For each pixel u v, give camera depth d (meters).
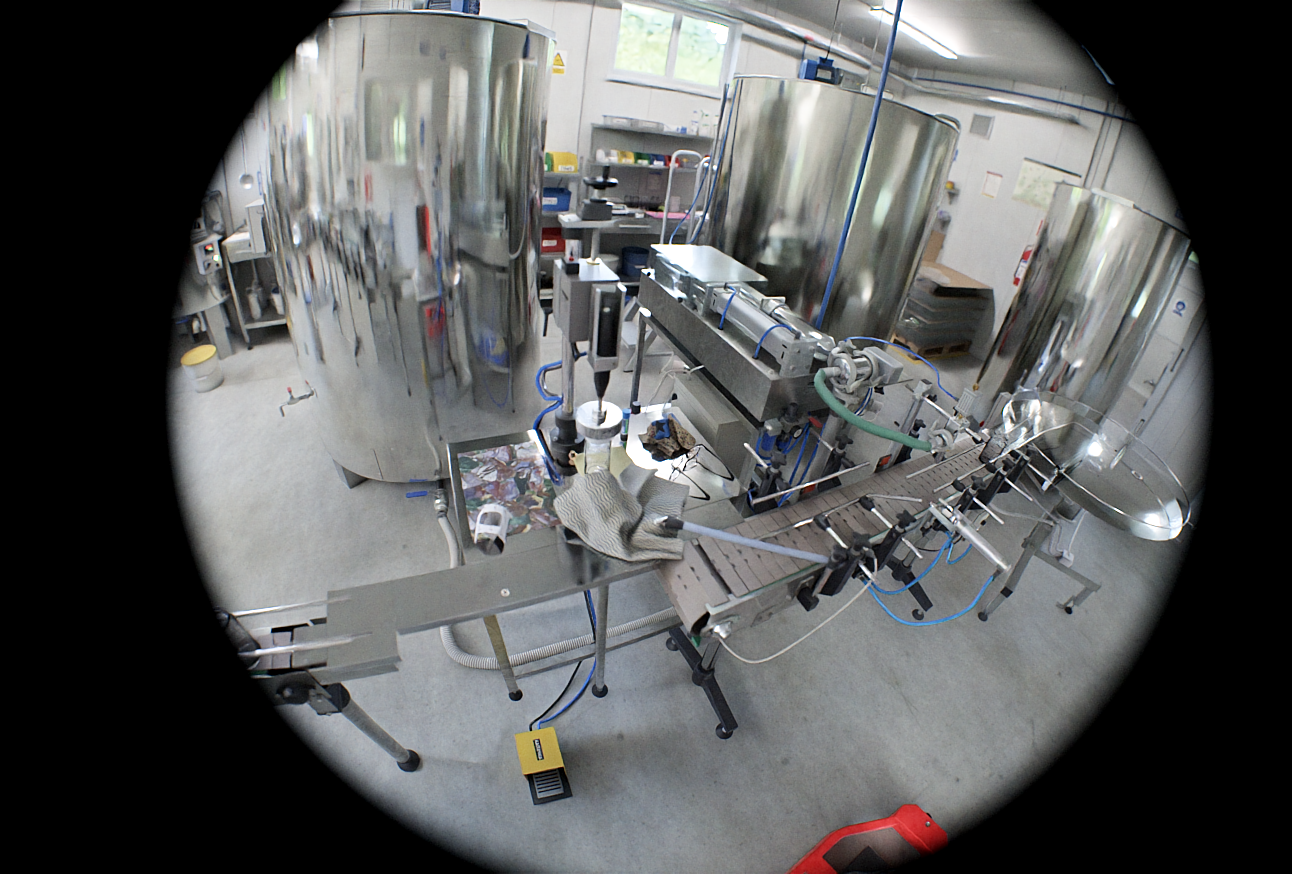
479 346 1.803
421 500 2.067
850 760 1.339
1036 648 1.769
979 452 1.649
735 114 2.179
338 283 1.379
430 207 1.387
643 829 1.085
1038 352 2.701
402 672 1.356
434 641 1.496
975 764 1.300
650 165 4.076
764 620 1.118
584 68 3.509
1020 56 3.023
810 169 1.987
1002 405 2.200
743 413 1.540
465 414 1.896
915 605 1.980
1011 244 4.386
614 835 1.055
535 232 1.918
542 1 3.012
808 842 1.081
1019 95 3.832
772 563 1.084
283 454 2.076
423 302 1.543
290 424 2.281
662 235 3.389
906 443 1.158
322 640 0.690
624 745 1.322
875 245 2.135
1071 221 2.355
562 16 3.158
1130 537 2.531
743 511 1.953
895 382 1.401
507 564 0.958
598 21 3.310
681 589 1.016
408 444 1.808
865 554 1.198
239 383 2.475
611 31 3.410
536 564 0.974
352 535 1.793
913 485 1.419
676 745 1.348
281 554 1.591
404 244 1.399
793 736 1.414
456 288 1.604
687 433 1.422
